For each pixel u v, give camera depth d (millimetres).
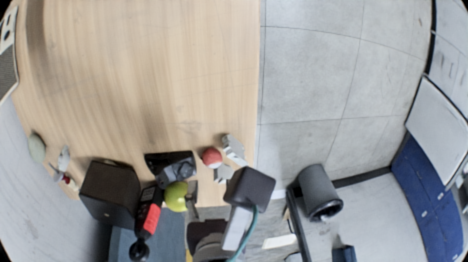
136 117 303
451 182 714
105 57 229
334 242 1308
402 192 1553
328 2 797
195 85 283
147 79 265
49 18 149
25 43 147
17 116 239
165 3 201
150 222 318
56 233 331
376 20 841
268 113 1223
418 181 1290
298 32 913
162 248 863
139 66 251
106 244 621
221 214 1951
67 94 249
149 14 206
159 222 920
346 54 1001
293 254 3492
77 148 326
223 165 381
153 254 725
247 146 369
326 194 1336
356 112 1293
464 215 462
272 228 2363
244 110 319
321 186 1404
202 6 212
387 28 867
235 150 325
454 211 624
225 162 390
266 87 1109
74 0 153
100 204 281
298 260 3362
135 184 351
